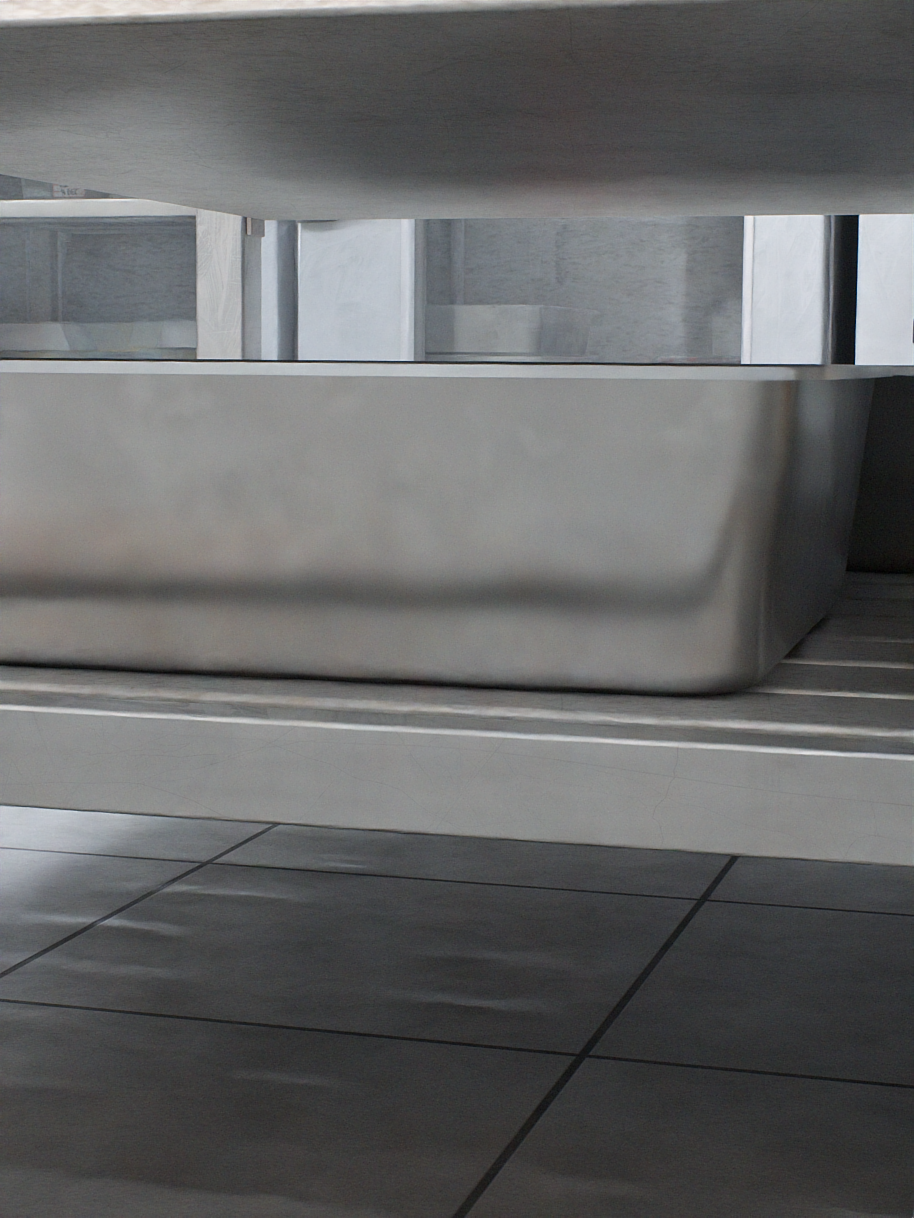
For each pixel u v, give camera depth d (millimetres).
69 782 728
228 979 1096
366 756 699
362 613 758
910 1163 851
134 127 999
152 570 775
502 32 702
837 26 684
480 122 966
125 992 1072
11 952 1143
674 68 784
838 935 1191
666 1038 1006
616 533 729
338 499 752
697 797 671
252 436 755
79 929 1190
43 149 1108
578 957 1142
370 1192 817
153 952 1145
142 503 771
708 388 712
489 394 731
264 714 715
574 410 724
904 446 1175
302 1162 847
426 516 745
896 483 1181
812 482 801
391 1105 913
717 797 669
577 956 1144
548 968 1121
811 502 808
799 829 663
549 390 725
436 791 694
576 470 728
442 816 694
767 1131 886
